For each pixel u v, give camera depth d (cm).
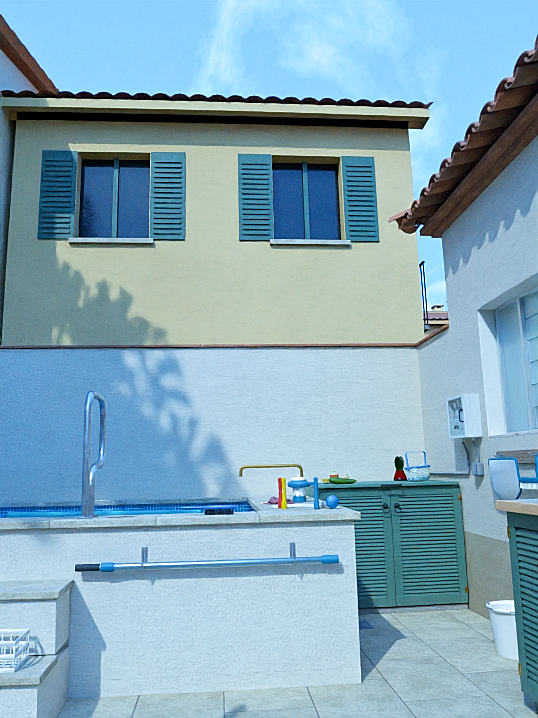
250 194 759.2
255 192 758.7
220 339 722.8
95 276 724.4
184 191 752.4
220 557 289.4
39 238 727.0
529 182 339.0
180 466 495.9
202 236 745.4
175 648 280.0
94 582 282.4
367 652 331.2
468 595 425.6
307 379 518.6
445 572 424.4
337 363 523.5
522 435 350.1
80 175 764.8
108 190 767.4
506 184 366.1
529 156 338.4
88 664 275.5
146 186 772.8
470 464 422.3
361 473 507.3
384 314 746.3
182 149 765.1
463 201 416.3
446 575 424.1
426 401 510.6
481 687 273.5
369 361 526.3
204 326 724.2
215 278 736.6
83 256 727.8
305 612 287.9
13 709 223.9
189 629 282.1
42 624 253.3
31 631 252.4
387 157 787.6
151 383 506.7
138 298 723.8
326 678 283.1
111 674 275.5
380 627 381.8
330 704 259.4
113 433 496.3
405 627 379.9
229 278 738.1
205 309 728.2
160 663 278.2
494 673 291.2
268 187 763.0
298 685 281.4
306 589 290.0
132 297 723.4
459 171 404.6
